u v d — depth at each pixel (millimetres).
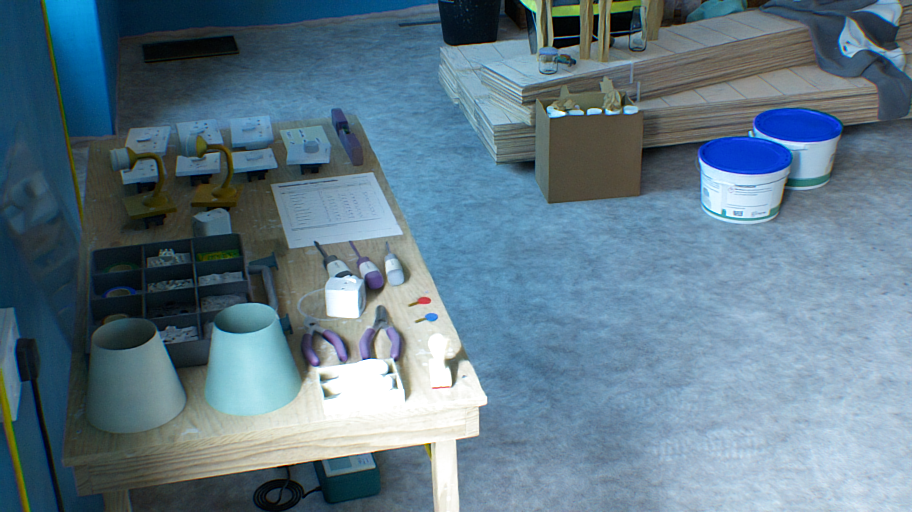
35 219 2242
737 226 4081
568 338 3474
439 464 1881
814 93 4618
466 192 4370
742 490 2857
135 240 2281
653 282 3753
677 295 3678
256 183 2500
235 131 2651
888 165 4498
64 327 2464
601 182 4266
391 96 5266
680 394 3213
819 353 3375
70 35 4623
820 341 3430
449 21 5792
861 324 3506
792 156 4263
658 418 3120
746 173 3990
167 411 1758
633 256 3908
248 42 5988
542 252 3946
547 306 3637
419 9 6260
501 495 2861
